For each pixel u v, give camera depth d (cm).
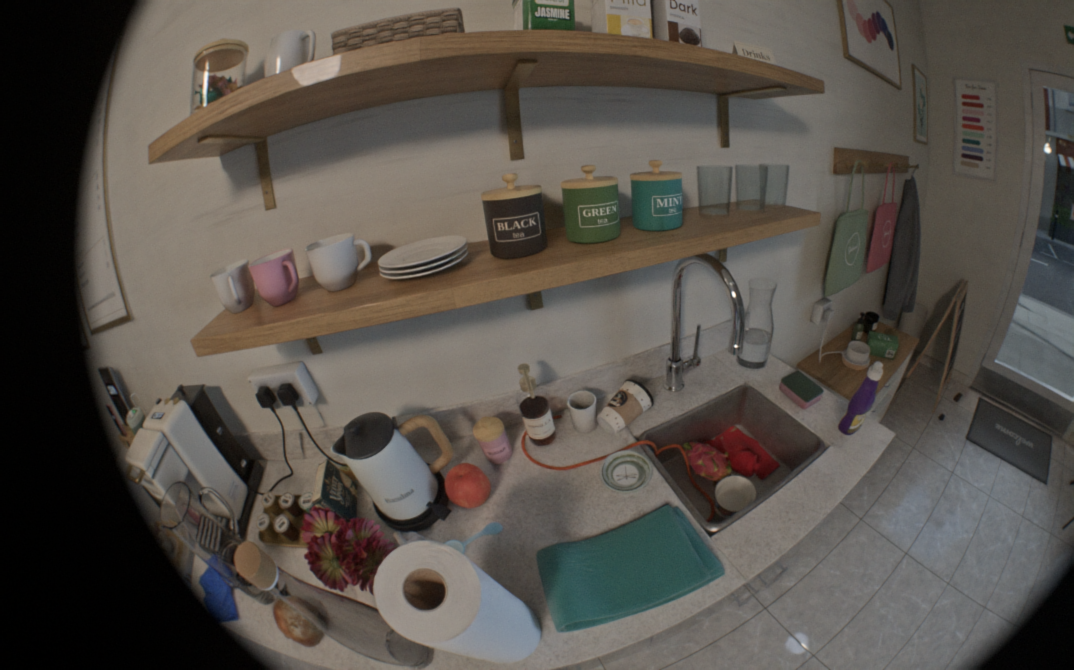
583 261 40.2
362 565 21.4
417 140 43.5
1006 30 65.4
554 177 55.4
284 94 19.3
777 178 80.5
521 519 41.7
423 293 32.4
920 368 165.2
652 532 38.0
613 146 58.5
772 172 79.0
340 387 45.5
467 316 54.8
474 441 58.1
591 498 46.6
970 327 133.6
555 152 54.2
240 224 30.3
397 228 45.6
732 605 67.2
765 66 44.7
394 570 15.9
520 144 50.7
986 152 109.2
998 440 81.7
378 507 34.5
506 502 44.8
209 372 27.7
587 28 49.8
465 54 27.6
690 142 65.6
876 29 89.0
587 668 39.8
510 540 37.5
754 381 73.0
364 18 32.8
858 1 80.2
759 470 60.1
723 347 86.9
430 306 33.1
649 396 64.1
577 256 41.9
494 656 14.5
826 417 57.4
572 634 22.9
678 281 64.7
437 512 37.3
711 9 58.7
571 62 36.6
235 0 15.8
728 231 49.9
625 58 36.5
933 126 140.6
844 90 86.8
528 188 41.6
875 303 145.3
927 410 129.5
